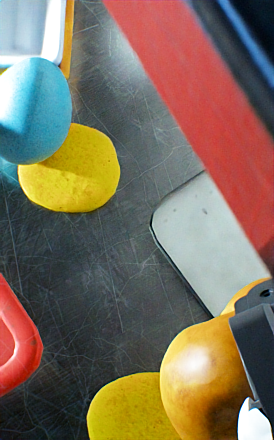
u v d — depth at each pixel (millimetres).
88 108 655
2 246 630
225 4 59
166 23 69
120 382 598
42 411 601
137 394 592
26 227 633
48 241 630
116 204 637
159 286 622
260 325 277
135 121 653
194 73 69
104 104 656
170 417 383
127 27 82
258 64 58
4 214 636
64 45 628
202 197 634
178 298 620
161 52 75
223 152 73
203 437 369
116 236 631
